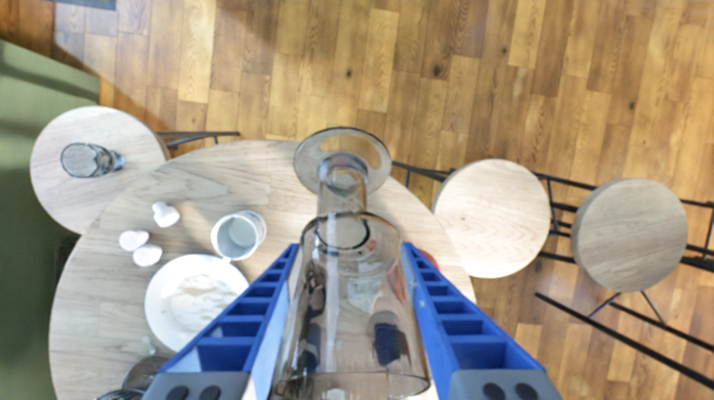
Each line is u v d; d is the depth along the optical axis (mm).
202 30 1400
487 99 1504
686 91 1559
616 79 1532
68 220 749
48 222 1220
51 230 1237
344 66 1450
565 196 1572
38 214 1174
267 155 489
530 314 1619
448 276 524
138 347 504
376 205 506
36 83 1107
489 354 84
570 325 1638
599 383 1679
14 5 1346
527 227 819
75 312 493
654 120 1563
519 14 1476
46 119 1160
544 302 1617
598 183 1576
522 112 1520
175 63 1406
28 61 1070
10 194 1063
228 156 485
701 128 1582
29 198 1131
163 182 483
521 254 825
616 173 1577
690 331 1683
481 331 92
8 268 1086
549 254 1054
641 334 1667
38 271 1202
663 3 1512
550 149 1545
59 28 1365
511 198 809
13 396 1161
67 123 729
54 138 730
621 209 830
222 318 92
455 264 523
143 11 1378
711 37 1541
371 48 1450
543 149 1543
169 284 484
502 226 814
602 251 837
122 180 748
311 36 1430
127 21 1378
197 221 491
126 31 1382
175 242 492
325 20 1427
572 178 1565
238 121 1445
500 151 1531
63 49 1373
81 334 497
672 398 1714
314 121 1465
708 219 1629
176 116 1427
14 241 1096
